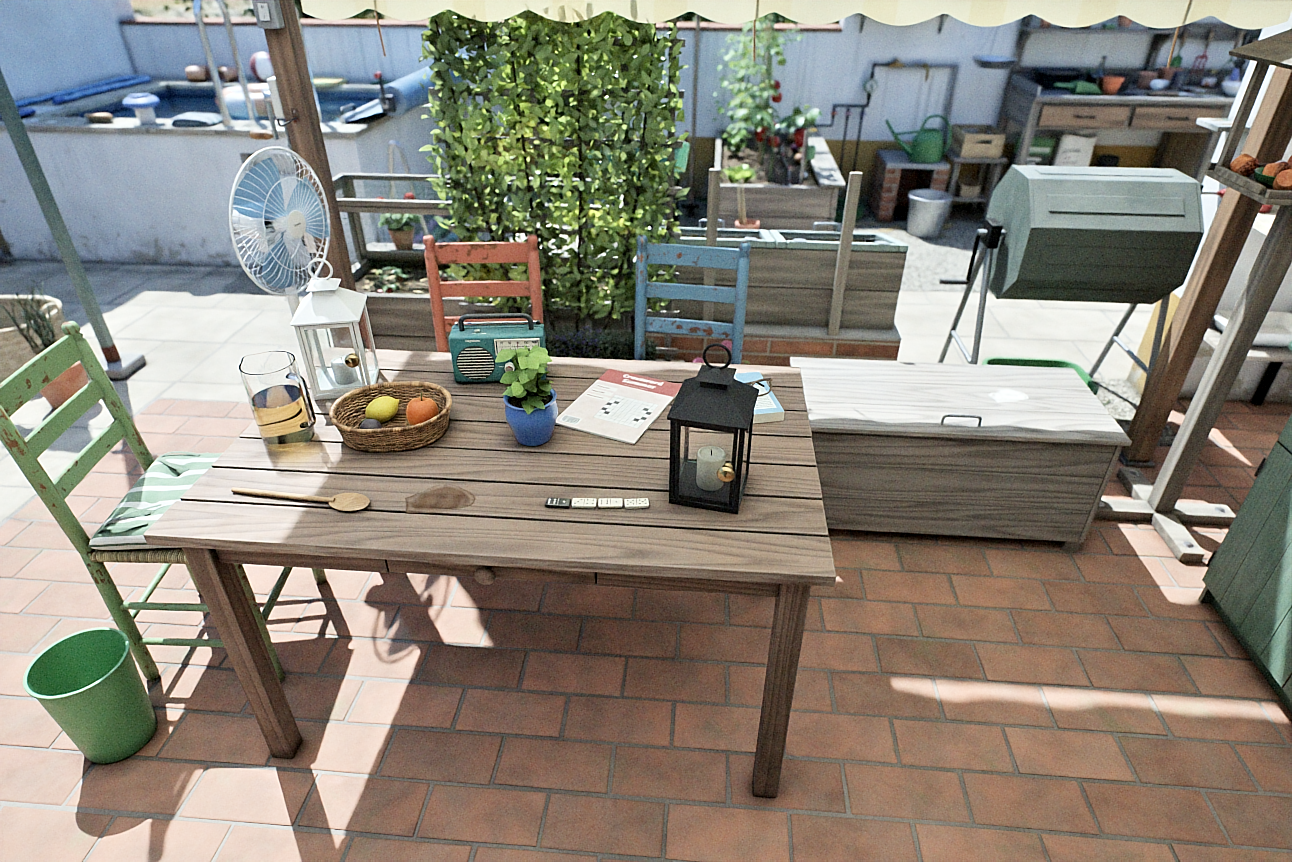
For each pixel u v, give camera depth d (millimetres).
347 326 1791
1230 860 1681
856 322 2984
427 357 2070
